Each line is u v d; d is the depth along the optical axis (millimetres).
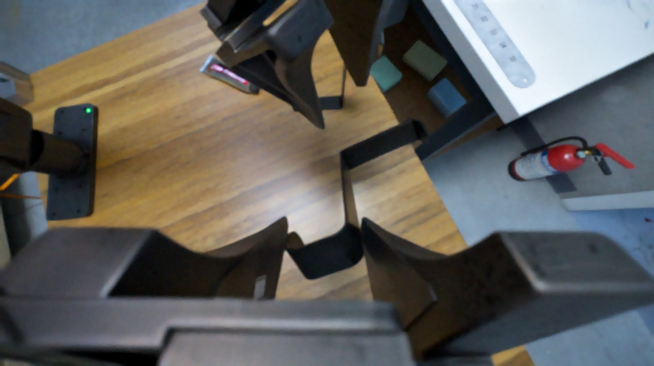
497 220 1138
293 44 68
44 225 1216
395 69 1009
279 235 126
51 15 1455
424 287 62
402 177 364
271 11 105
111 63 420
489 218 1141
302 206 362
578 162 896
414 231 349
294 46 68
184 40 424
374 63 1025
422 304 64
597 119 875
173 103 402
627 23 334
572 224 1122
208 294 57
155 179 378
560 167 932
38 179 386
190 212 366
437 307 58
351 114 386
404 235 348
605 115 848
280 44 66
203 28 427
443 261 54
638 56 325
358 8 132
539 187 1158
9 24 1455
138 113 401
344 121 384
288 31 66
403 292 78
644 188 836
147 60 419
